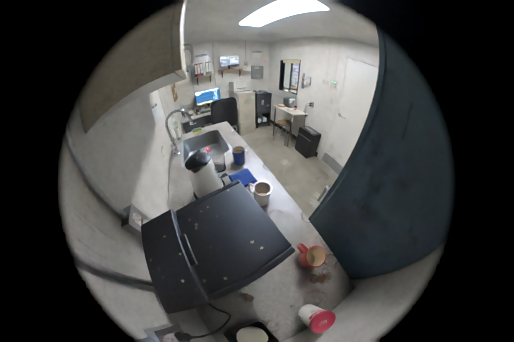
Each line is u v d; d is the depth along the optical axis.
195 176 0.469
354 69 0.790
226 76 2.079
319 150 2.187
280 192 0.647
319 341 0.106
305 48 1.164
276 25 0.699
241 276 0.153
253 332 0.201
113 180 0.198
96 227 0.086
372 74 0.607
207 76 1.892
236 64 1.846
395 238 0.184
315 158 2.283
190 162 0.466
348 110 1.281
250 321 0.258
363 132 0.240
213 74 1.916
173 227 0.186
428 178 0.073
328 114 1.652
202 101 2.098
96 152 0.117
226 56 1.612
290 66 1.775
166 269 0.135
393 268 0.164
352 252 0.379
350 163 0.321
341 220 0.419
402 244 0.152
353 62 0.719
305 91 1.811
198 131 1.101
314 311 0.212
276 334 0.208
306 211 1.553
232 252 0.178
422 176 0.093
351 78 0.931
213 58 1.599
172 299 0.101
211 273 0.152
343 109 1.349
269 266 0.164
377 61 0.389
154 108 0.626
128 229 0.205
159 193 0.535
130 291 0.090
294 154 2.339
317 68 1.296
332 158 1.954
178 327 0.107
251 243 0.188
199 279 0.143
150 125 0.556
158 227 0.182
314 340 0.123
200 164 0.462
